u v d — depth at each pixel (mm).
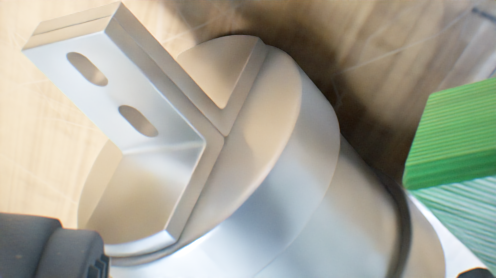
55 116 155
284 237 108
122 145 119
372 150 133
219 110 114
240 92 117
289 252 111
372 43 118
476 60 114
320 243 112
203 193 110
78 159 162
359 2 114
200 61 124
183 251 106
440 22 112
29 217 86
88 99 114
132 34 107
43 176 170
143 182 113
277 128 110
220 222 105
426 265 121
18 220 85
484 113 51
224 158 112
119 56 106
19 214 87
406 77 120
